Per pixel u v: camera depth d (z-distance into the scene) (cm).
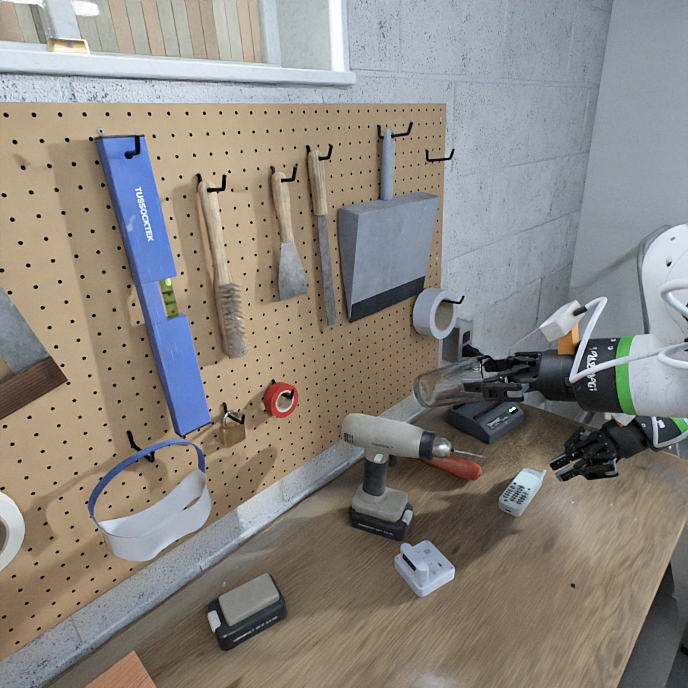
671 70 145.3
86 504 65.2
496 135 121.0
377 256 89.6
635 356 50.9
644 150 156.5
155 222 58.6
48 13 62.5
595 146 166.0
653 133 153.4
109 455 65.8
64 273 56.1
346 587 80.8
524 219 144.9
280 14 86.6
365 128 84.8
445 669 67.8
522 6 114.9
